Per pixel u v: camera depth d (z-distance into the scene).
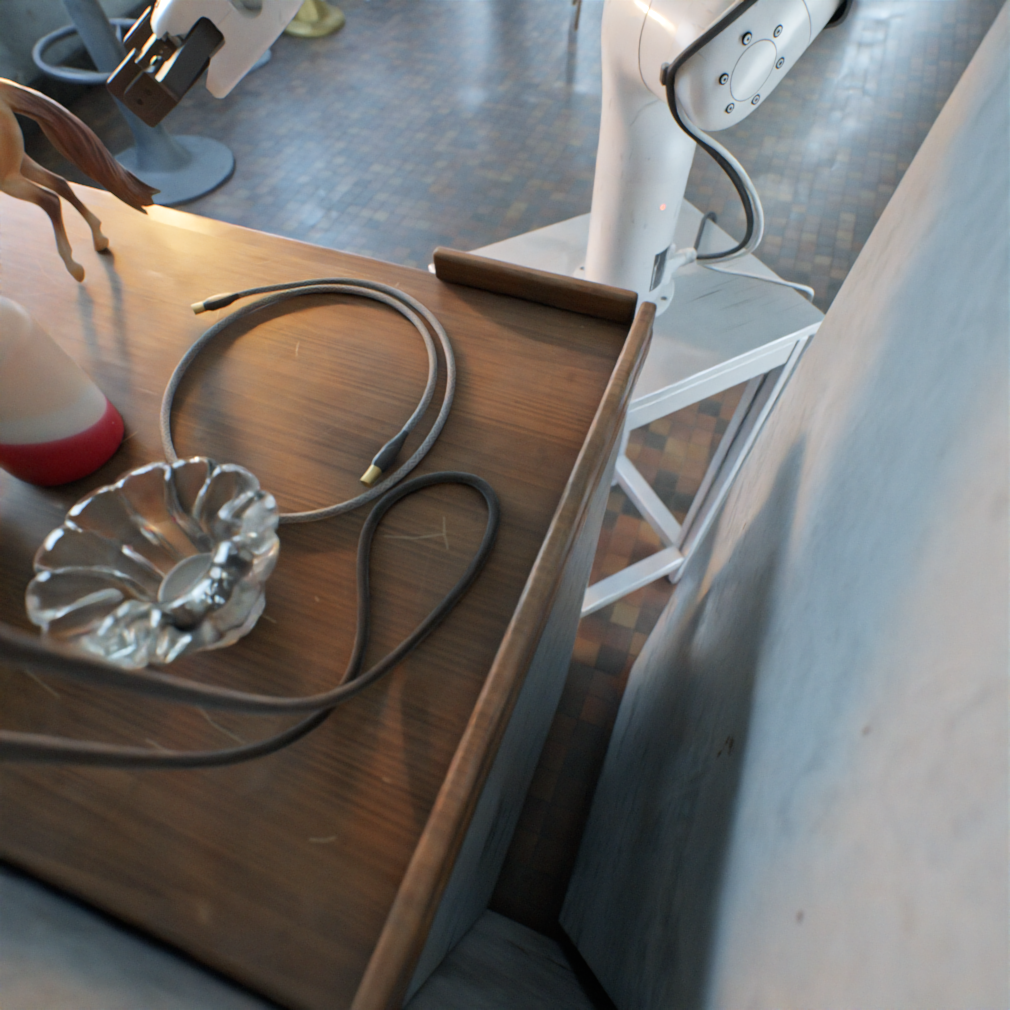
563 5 2.971
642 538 1.361
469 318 0.423
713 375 0.656
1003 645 0.131
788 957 0.181
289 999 0.224
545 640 0.401
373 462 0.345
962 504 0.165
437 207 2.067
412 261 1.908
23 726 0.277
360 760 0.268
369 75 2.600
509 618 0.304
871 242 0.365
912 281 0.267
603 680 1.190
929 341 0.226
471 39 2.782
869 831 0.159
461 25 2.862
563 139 2.302
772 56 0.425
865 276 0.352
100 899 0.242
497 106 2.446
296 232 1.999
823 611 0.244
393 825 0.254
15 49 2.249
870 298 0.325
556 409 0.377
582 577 0.593
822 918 0.168
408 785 0.262
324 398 0.384
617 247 0.619
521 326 0.418
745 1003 0.200
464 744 0.249
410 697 0.283
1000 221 0.202
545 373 0.394
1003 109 0.235
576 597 0.602
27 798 0.261
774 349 0.677
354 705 0.281
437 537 0.329
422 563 0.321
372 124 2.378
